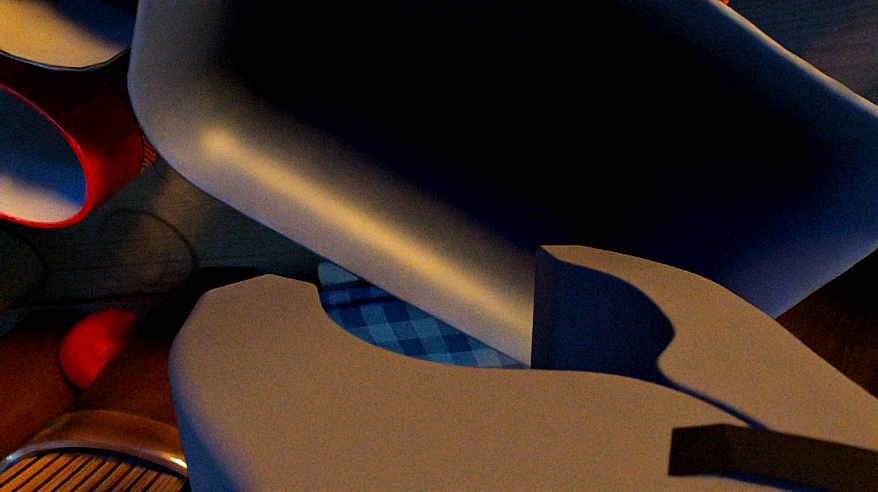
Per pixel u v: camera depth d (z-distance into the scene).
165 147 0.184
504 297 0.215
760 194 0.194
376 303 0.340
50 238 0.420
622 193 0.281
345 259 0.201
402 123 0.247
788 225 0.179
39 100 0.238
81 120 0.250
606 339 0.112
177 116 0.183
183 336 0.090
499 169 0.265
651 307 0.094
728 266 0.194
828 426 0.063
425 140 0.249
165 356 0.334
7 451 0.389
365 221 0.204
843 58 0.263
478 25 0.275
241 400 0.068
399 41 0.286
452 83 0.294
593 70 0.279
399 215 0.210
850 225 0.164
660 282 0.103
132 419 0.294
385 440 0.061
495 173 0.261
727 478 0.056
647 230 0.245
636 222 0.257
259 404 0.067
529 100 0.293
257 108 0.208
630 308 0.103
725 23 0.134
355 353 0.078
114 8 0.256
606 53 0.273
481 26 0.275
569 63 0.279
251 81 0.210
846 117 0.145
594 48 0.273
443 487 0.055
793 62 0.136
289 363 0.076
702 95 0.255
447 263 0.210
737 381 0.071
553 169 0.290
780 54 0.136
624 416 0.065
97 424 0.291
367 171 0.215
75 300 0.459
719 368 0.074
